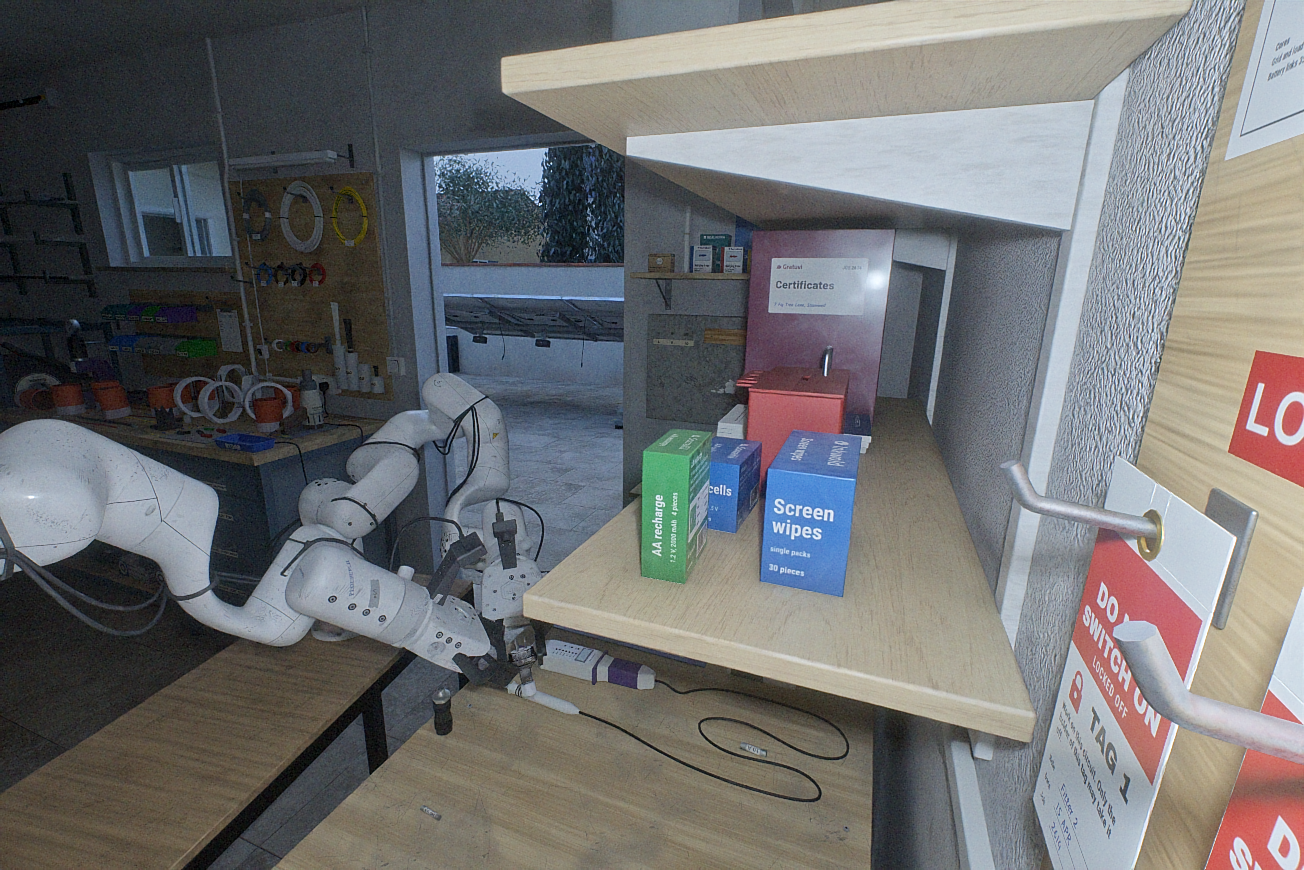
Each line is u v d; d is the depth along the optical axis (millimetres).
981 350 657
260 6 2267
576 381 9349
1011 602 396
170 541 560
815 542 414
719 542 504
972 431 656
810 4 1725
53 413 2682
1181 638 151
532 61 323
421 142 2314
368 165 2431
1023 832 344
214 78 2610
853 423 855
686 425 2174
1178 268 238
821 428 587
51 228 3327
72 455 483
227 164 2700
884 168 372
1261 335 163
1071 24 238
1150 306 259
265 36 2474
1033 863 323
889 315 1837
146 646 2460
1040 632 354
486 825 723
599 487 4497
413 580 1387
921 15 255
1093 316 327
